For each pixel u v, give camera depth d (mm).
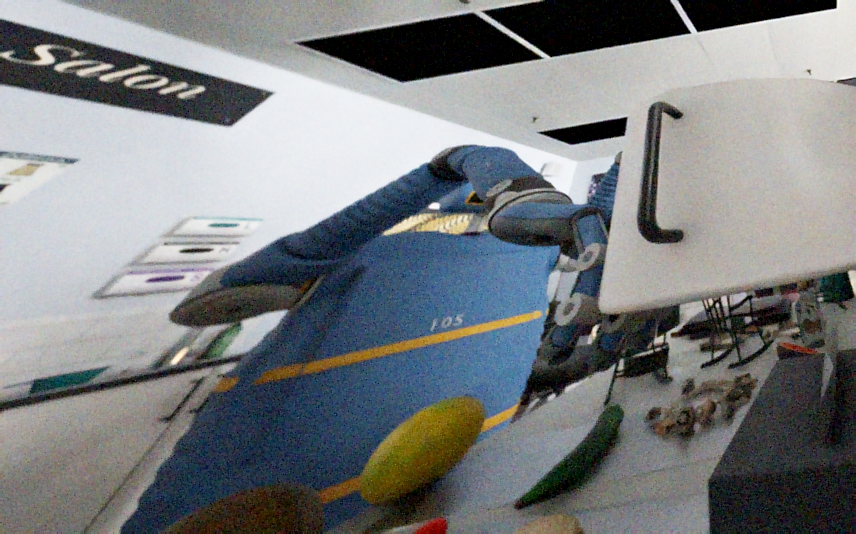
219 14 1596
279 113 1932
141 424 1074
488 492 231
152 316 1401
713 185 202
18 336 1167
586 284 230
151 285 1398
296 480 460
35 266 1226
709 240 178
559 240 354
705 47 2495
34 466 925
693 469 215
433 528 180
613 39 2228
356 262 647
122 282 1344
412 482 238
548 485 206
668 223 188
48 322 1216
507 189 416
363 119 2306
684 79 2875
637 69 2616
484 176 476
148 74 1550
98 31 1478
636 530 173
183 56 1673
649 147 186
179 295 1476
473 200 829
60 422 969
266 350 530
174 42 1660
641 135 246
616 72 2605
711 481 130
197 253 1523
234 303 529
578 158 4248
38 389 1052
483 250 802
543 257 861
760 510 123
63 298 1255
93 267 1322
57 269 1259
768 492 126
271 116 1898
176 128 1593
